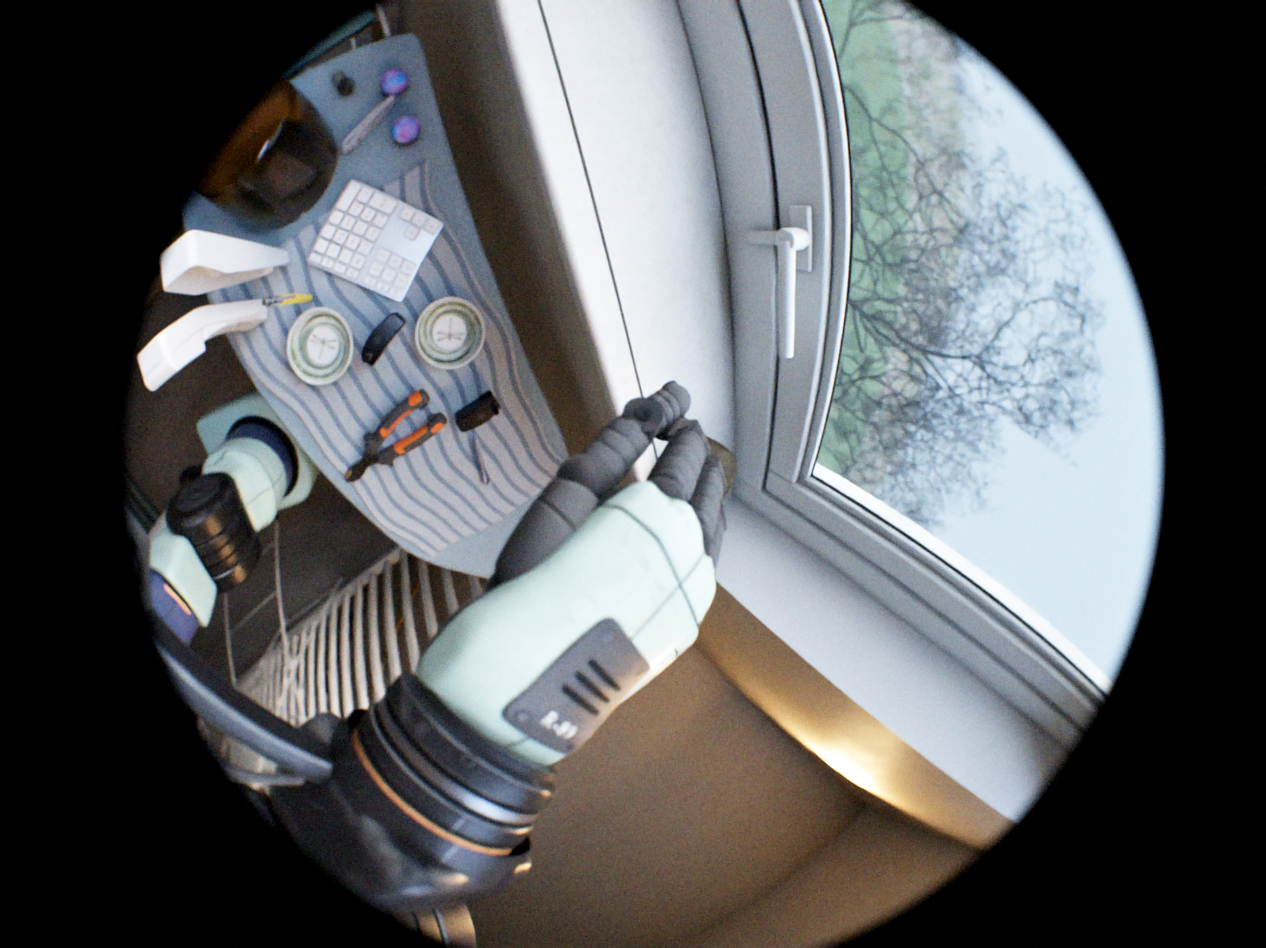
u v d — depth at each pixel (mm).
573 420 656
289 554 752
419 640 1632
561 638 64
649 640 80
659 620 82
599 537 79
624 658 73
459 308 312
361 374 271
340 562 972
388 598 957
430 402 353
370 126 111
